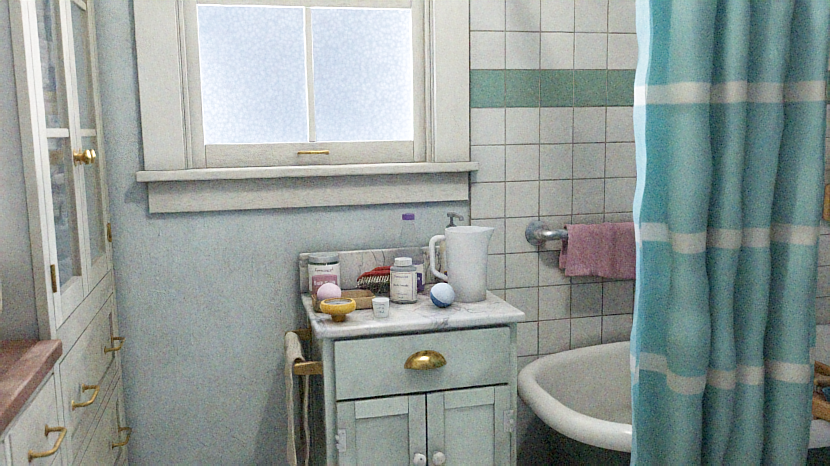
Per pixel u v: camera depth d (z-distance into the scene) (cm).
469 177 213.2
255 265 201.8
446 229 192.4
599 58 217.1
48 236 127.5
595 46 216.3
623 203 225.4
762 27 127.8
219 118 199.4
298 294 205.8
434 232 213.0
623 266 218.6
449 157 209.0
